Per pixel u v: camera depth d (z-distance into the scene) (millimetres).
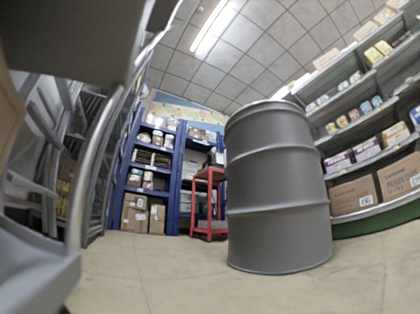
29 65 111
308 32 1743
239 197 679
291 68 2579
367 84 735
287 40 2014
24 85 184
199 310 219
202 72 2863
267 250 481
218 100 3631
